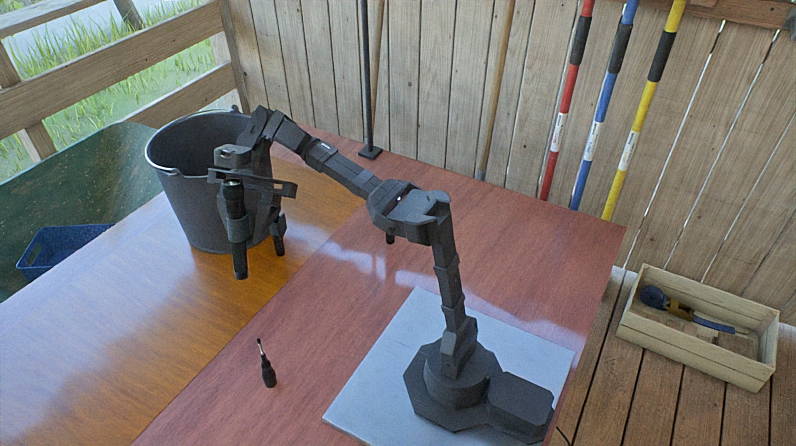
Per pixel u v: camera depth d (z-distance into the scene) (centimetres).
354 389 108.8
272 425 104.8
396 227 83.8
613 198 199.3
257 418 105.8
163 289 130.7
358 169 89.3
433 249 86.3
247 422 105.2
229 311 125.7
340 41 233.1
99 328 121.8
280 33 246.8
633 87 185.0
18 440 102.1
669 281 217.1
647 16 169.9
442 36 208.3
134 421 105.1
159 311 125.6
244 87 282.0
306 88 259.5
